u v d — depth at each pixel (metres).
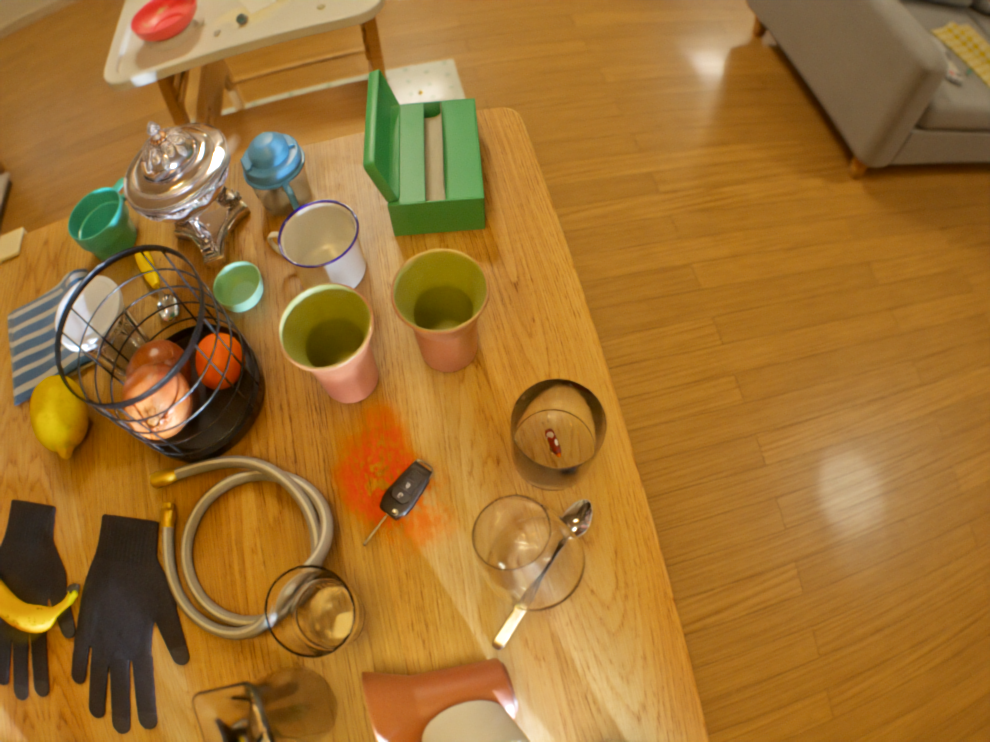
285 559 0.609
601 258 1.559
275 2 0.929
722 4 2.008
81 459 0.644
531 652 0.578
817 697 1.162
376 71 0.689
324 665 0.570
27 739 0.513
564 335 0.701
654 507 1.331
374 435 0.658
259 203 0.773
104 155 1.737
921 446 1.373
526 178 0.783
